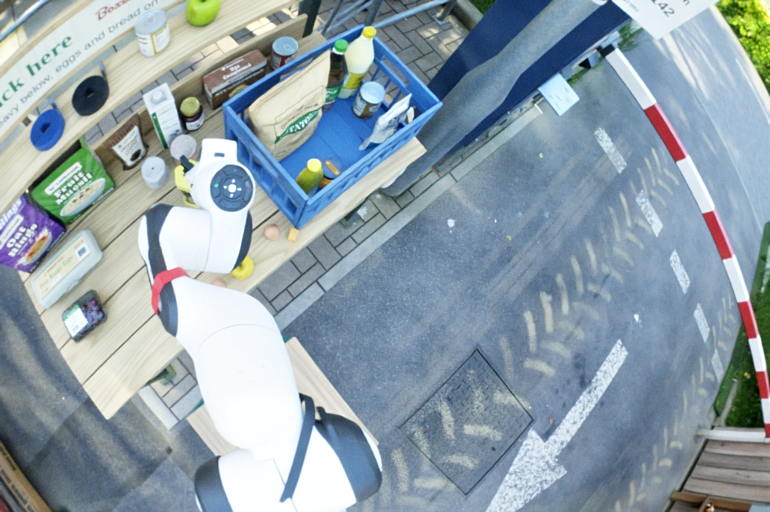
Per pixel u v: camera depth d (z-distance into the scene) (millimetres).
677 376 2722
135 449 1531
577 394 2335
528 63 1024
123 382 905
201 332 423
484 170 2333
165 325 450
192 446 1633
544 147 2524
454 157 2245
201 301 445
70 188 770
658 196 2910
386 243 2077
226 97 1067
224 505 346
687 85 3616
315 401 1059
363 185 1202
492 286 2236
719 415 2905
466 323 2154
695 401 2801
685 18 599
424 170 1792
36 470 1273
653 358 2627
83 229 917
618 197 2707
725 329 3116
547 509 2164
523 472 2142
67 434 1404
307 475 379
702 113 3627
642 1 628
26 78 439
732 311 3216
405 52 2298
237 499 353
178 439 1615
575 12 779
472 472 2046
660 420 2597
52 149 558
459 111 1308
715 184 3413
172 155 977
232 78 997
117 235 956
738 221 3549
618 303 2552
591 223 2563
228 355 391
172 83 1826
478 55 1477
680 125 3306
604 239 2585
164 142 983
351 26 2212
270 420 369
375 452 427
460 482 2019
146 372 933
